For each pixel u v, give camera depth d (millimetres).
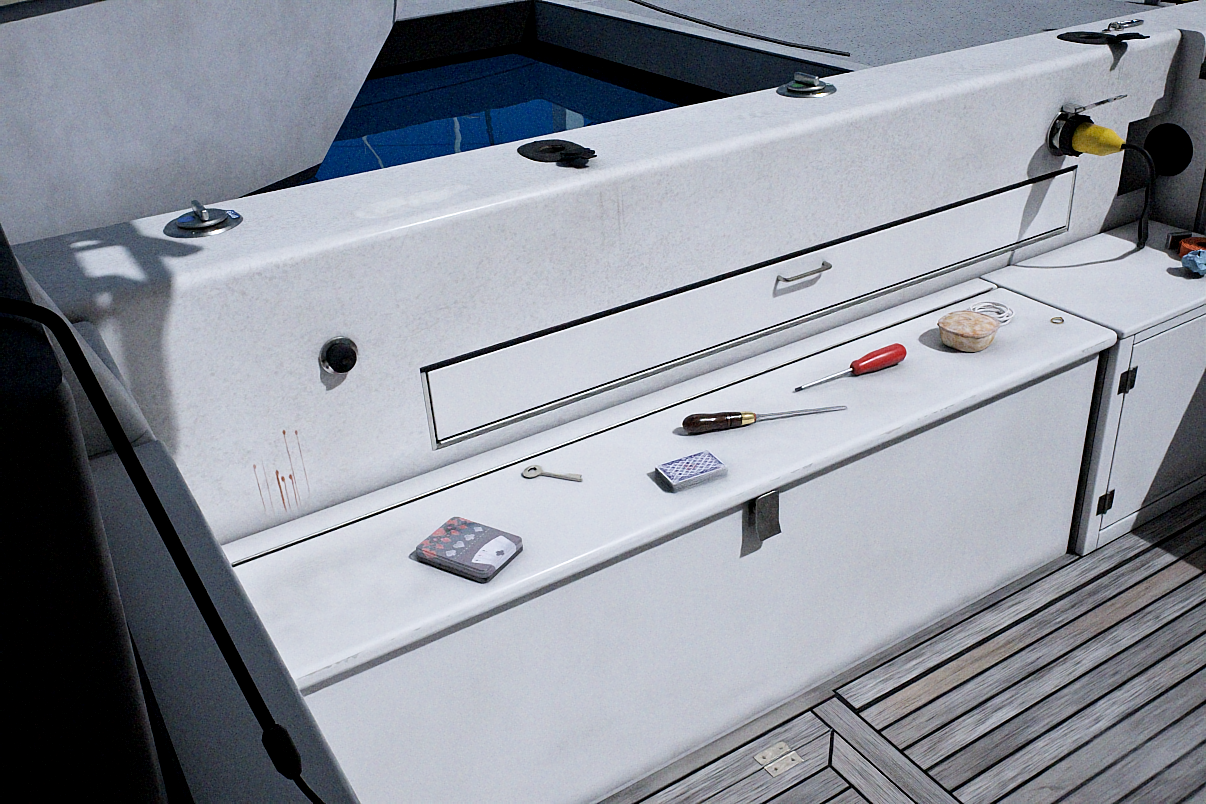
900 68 2075
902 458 1770
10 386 444
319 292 1466
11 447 435
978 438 1859
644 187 1675
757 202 1802
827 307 1995
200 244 1463
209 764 688
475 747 1516
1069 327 1942
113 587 491
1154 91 2238
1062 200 2214
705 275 1803
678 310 1800
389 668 1385
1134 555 2145
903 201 1979
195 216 1527
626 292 1732
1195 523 2219
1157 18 2319
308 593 1417
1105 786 1669
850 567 1808
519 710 1533
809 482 1673
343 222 1505
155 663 773
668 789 1715
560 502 1563
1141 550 2156
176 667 768
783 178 1812
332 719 1368
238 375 1451
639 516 1521
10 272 569
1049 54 2099
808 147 1815
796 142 1797
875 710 1832
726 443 1674
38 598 457
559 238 1630
